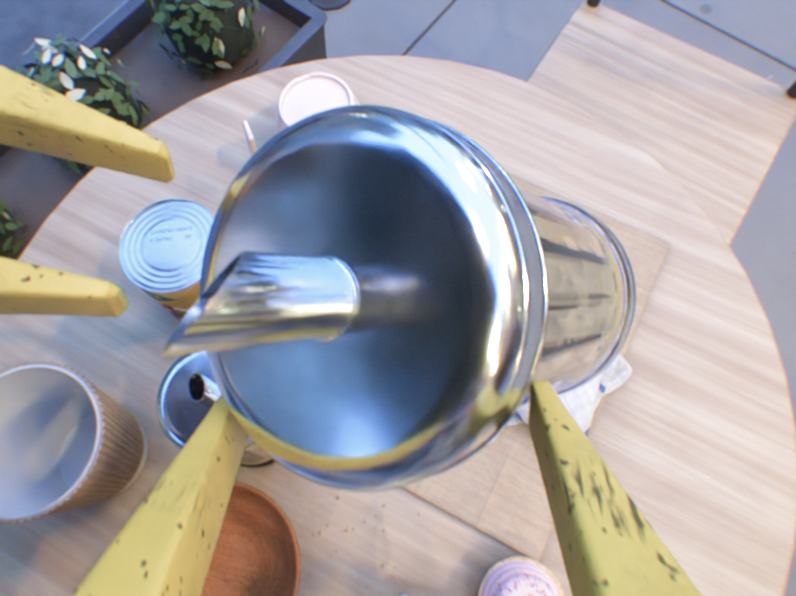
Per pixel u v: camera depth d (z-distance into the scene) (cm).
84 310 13.4
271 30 110.3
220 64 99.6
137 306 54.0
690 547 46.5
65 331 53.4
